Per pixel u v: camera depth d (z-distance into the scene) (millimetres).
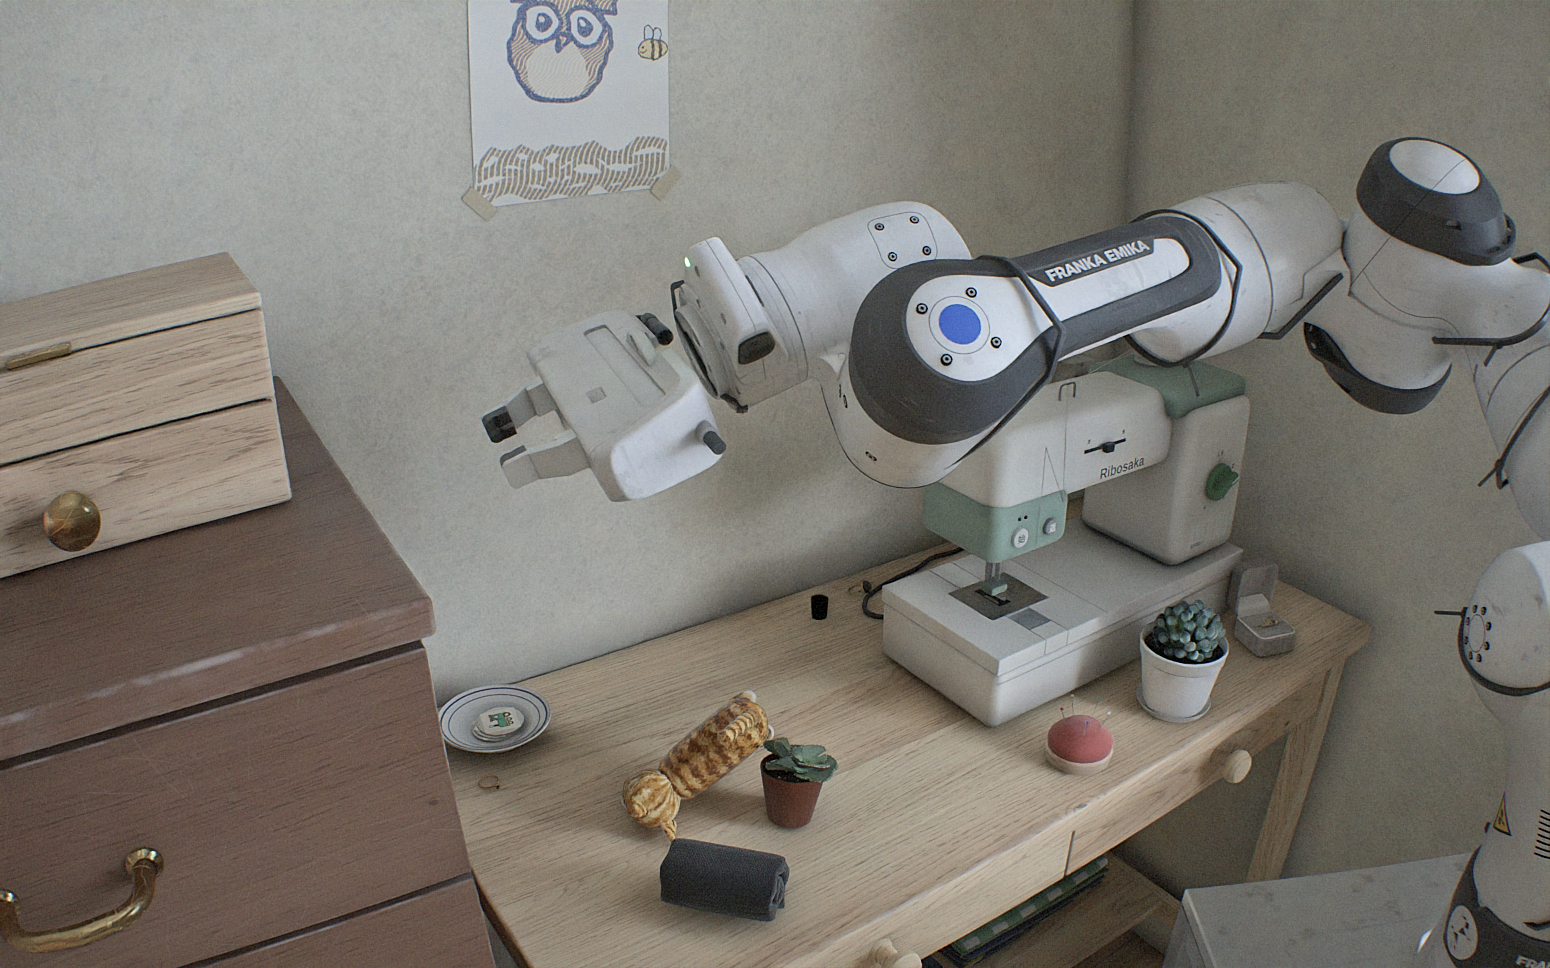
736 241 1077
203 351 572
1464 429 1037
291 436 734
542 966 764
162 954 505
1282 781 1281
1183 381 1082
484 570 1051
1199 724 1021
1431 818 1159
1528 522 610
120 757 462
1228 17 1149
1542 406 581
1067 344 607
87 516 530
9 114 668
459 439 990
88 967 481
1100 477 1036
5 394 511
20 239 708
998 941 1441
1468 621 533
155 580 542
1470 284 650
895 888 840
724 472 1168
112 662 467
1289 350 1214
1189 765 1061
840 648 1165
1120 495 1160
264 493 617
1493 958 569
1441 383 737
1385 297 690
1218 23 1163
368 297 896
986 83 1175
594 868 863
